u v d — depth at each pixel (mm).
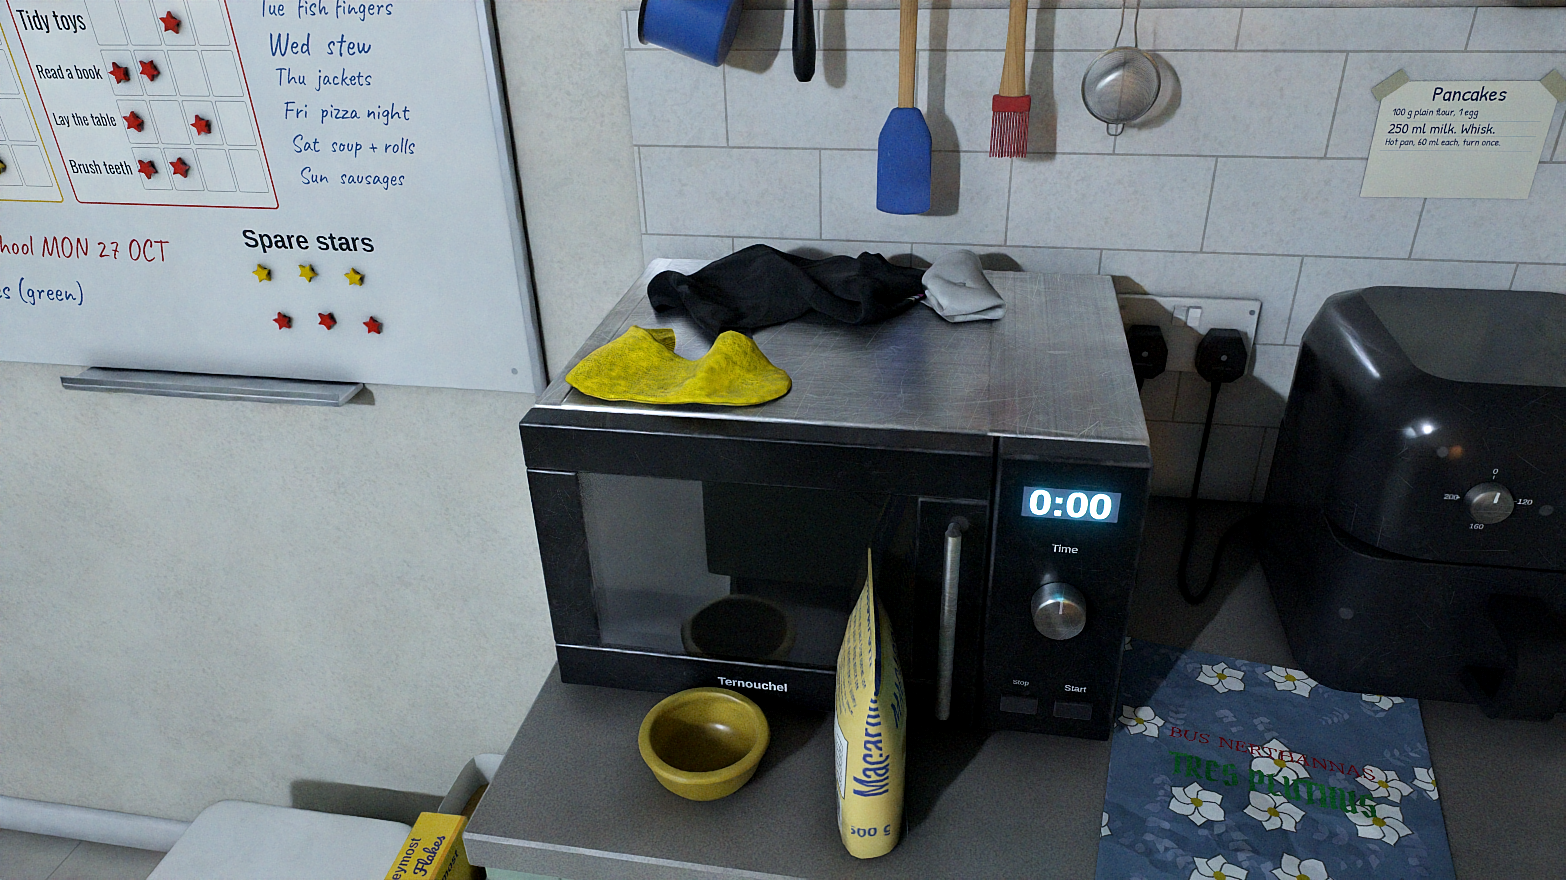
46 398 1518
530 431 862
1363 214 1075
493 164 1212
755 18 1089
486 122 1189
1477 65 994
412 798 1802
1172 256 1129
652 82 1139
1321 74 1021
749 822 866
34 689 1844
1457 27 982
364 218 1274
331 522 1534
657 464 855
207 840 1593
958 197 1140
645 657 958
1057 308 1030
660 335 971
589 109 1173
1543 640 823
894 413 852
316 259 1314
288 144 1246
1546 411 806
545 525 906
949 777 901
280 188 1275
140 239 1346
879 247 1182
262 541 1577
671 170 1183
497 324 1312
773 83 1117
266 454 1495
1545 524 830
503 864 871
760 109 1133
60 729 1886
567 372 935
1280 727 939
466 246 1268
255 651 1696
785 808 877
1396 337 903
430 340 1341
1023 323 1000
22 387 1517
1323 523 925
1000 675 896
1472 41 985
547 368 1344
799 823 863
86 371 1452
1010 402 863
